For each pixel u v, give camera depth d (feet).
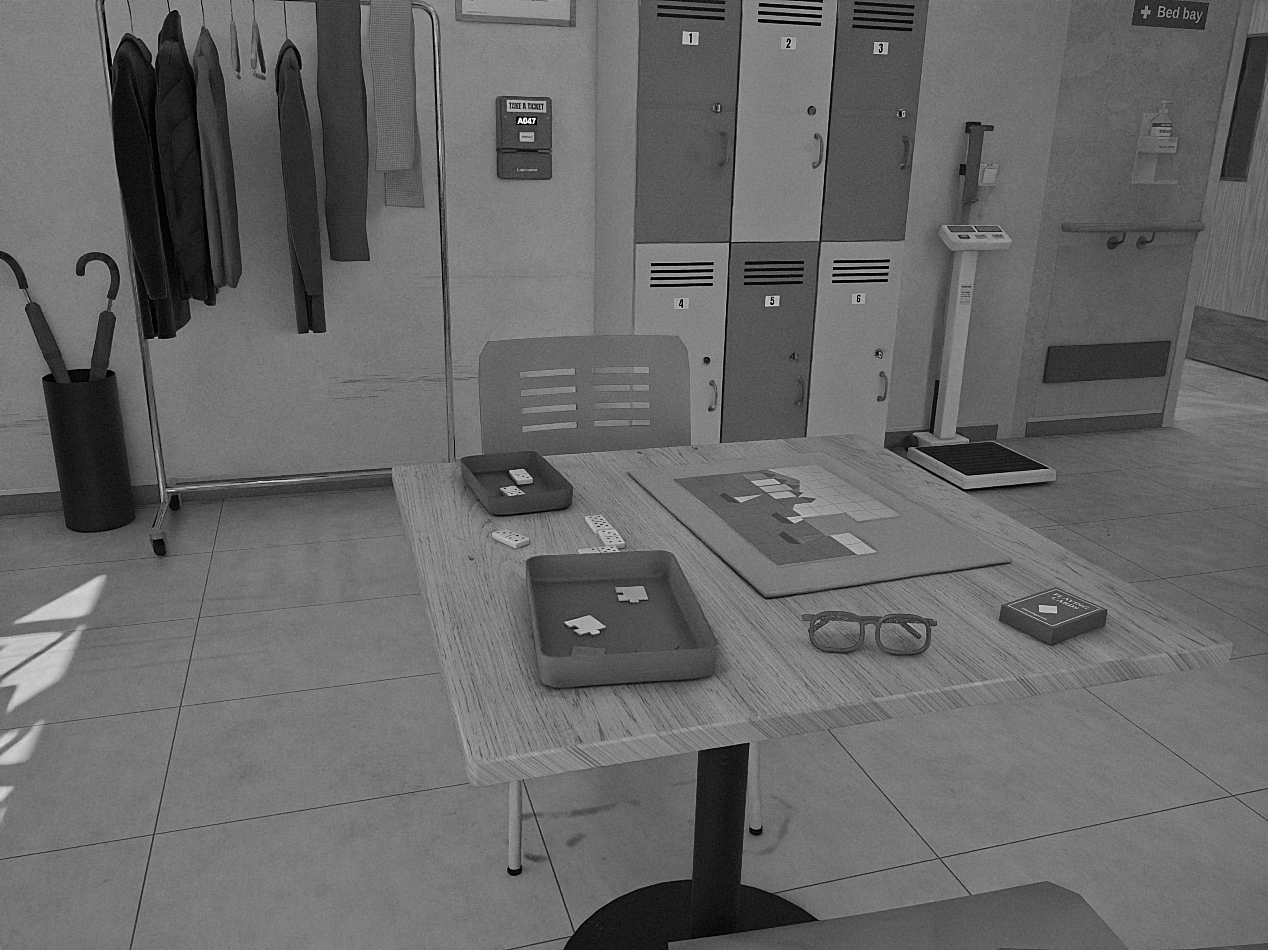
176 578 9.505
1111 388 14.884
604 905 5.591
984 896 3.761
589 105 11.449
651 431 6.825
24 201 10.100
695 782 6.709
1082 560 4.169
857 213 11.104
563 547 4.173
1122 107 13.515
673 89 10.101
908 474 5.178
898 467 5.284
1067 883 5.879
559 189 11.633
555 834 6.183
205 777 6.639
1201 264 14.647
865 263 11.317
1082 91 13.263
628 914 5.515
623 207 10.748
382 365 11.639
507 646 3.367
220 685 7.724
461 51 10.880
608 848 6.074
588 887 5.758
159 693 7.596
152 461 11.207
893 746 7.158
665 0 9.818
